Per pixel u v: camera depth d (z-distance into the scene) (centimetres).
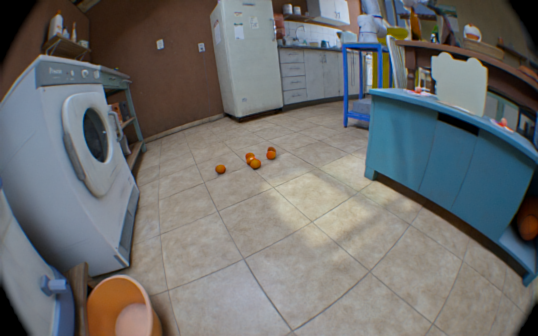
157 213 82.5
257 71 184.0
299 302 43.3
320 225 68.1
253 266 55.7
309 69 222.1
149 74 170.6
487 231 32.8
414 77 77.3
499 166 26.6
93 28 92.0
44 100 17.5
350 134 146.2
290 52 198.1
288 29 232.1
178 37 167.4
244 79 181.1
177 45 172.2
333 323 36.1
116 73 92.2
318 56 219.5
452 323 20.9
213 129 201.8
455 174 45.7
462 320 19.2
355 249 56.0
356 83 278.3
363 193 80.5
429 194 58.8
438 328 22.6
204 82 213.5
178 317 38.9
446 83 46.9
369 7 103.6
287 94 222.6
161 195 96.6
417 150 59.4
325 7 210.1
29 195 19.4
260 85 193.2
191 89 208.7
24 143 14.8
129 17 116.6
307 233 65.6
